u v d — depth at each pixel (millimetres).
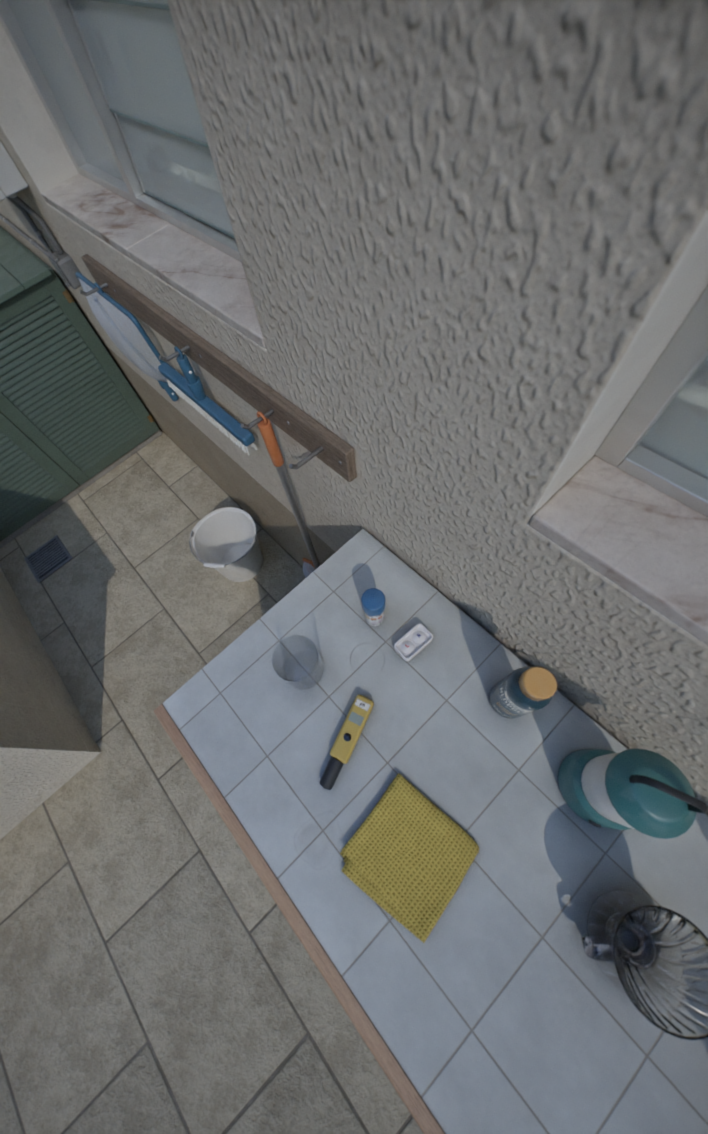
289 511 1357
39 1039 1271
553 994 541
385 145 319
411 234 353
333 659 778
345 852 631
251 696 768
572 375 328
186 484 2193
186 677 1720
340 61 303
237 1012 1236
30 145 1028
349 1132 1099
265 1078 1166
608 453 481
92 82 802
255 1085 1163
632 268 254
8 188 1102
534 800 637
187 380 988
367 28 276
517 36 225
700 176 209
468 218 308
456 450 499
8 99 961
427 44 257
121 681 1752
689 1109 484
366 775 684
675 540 438
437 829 627
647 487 470
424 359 439
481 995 550
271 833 666
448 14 241
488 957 566
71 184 1088
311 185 399
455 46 248
